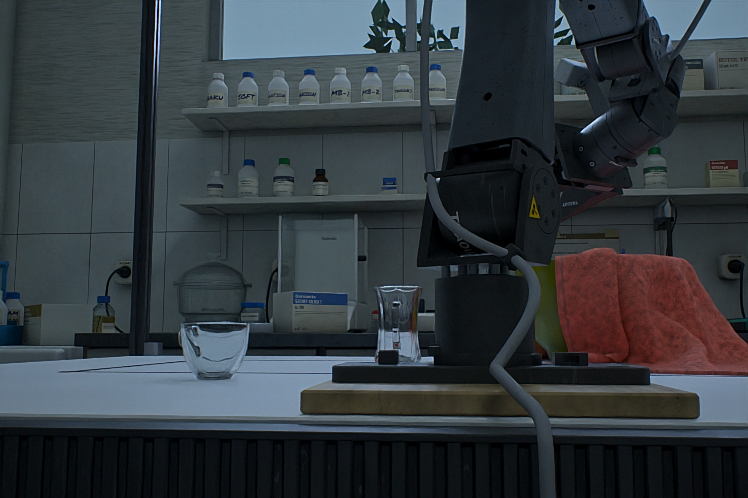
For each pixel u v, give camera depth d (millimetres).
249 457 342
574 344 1039
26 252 2358
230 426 356
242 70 2341
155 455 344
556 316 1051
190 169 2325
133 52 2392
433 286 2196
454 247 493
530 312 380
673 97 789
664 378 713
